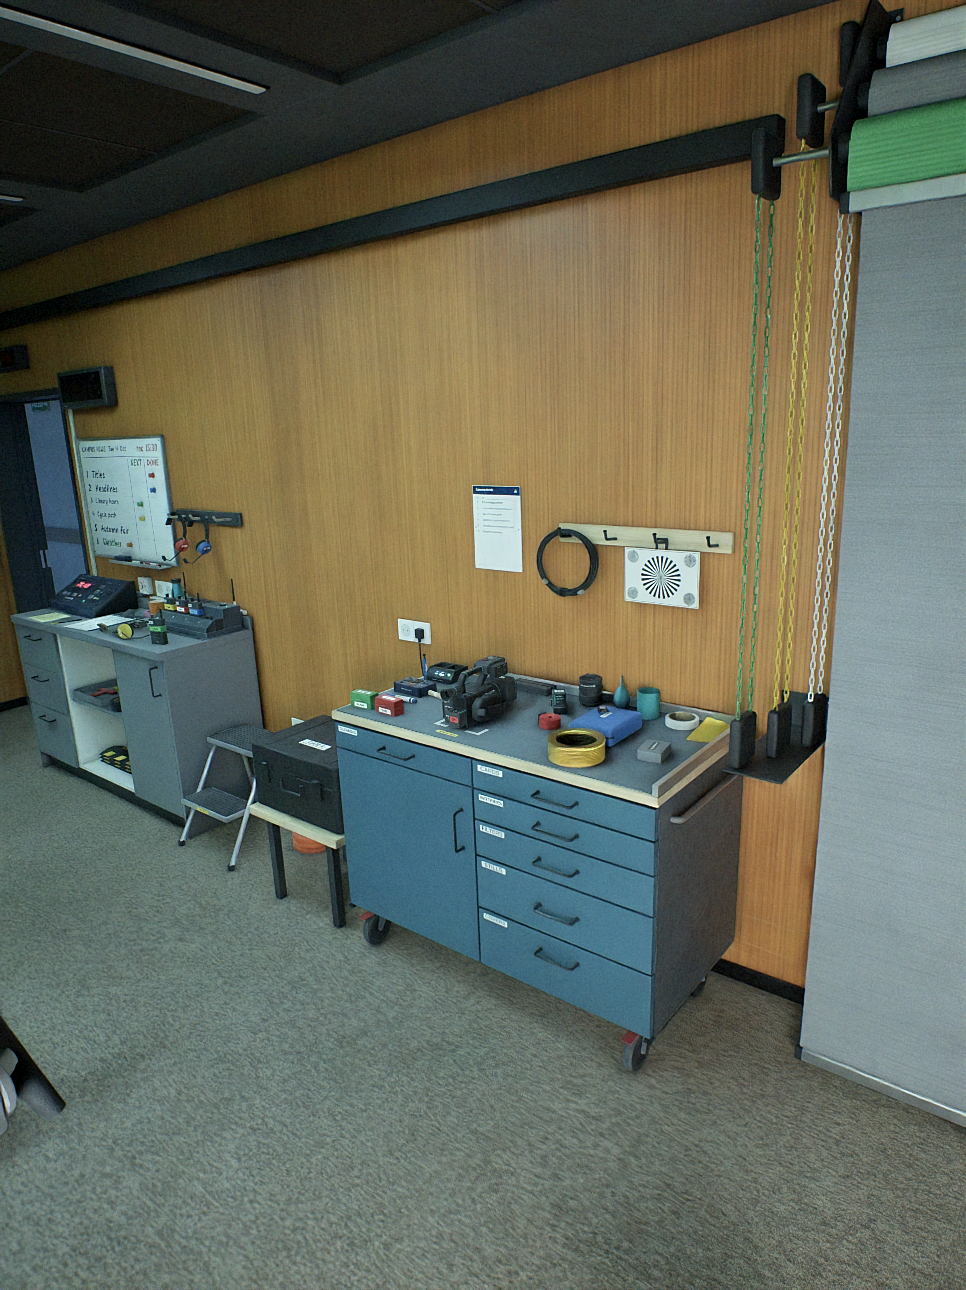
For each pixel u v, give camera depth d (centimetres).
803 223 213.5
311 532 360.7
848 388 216.1
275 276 338.5
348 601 356.1
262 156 299.1
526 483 285.8
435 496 312.4
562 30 209.1
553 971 247.1
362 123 270.4
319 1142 220.3
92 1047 257.3
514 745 246.5
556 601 289.3
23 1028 266.4
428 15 204.2
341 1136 222.0
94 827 403.9
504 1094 234.4
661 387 247.9
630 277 245.8
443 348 294.4
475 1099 233.0
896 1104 224.4
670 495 254.1
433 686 296.1
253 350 357.2
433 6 199.7
